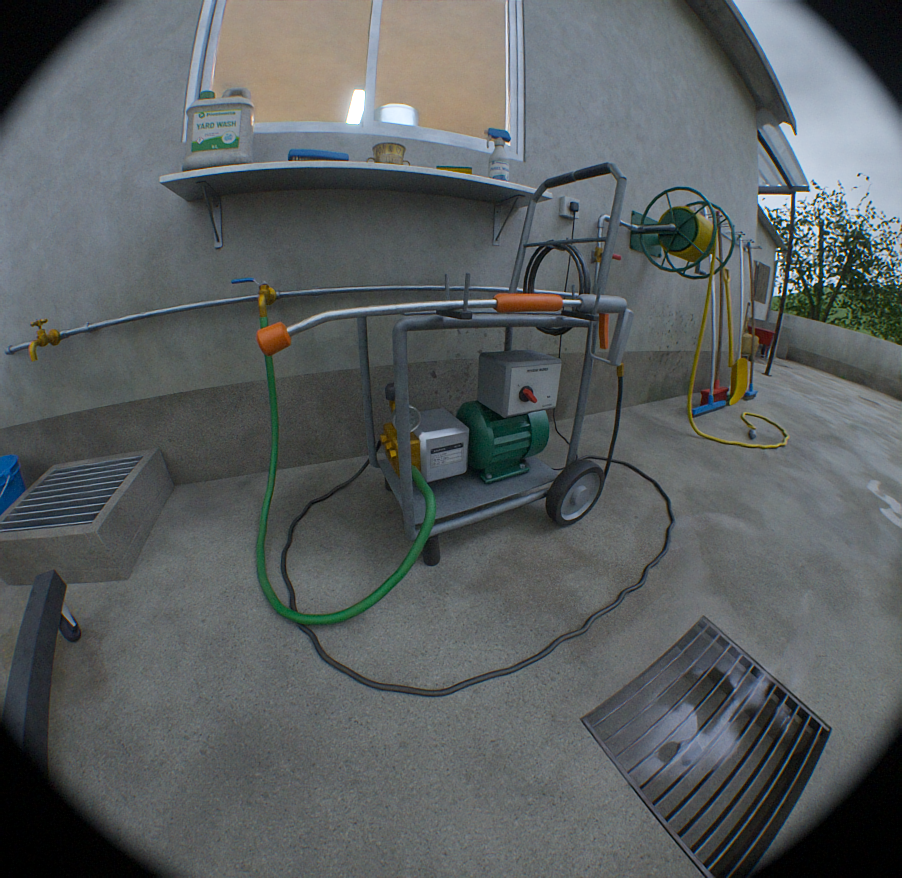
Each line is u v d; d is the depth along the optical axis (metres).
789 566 0.588
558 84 0.880
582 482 0.819
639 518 0.866
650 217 1.320
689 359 1.918
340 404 1.089
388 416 1.182
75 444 0.690
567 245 0.795
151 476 0.765
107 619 0.412
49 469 0.620
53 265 0.482
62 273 0.509
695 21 0.855
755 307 5.363
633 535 0.800
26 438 0.574
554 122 0.952
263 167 0.565
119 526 0.553
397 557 0.744
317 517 0.861
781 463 1.116
